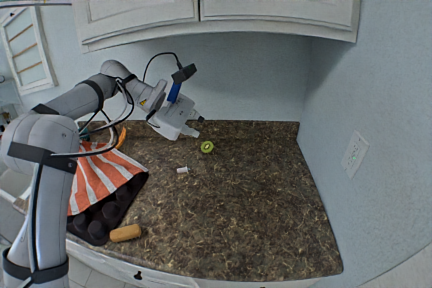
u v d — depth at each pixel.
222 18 0.324
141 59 0.688
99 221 0.429
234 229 0.456
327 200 0.481
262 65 0.666
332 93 0.475
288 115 0.775
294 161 0.692
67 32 0.610
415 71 0.173
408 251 0.156
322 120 0.552
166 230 0.453
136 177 0.603
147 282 0.593
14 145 0.128
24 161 0.137
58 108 0.232
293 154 0.731
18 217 0.752
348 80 0.383
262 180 0.614
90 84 0.296
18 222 0.742
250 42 0.620
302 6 0.286
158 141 0.857
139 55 0.679
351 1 0.257
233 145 0.808
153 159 0.736
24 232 0.108
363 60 0.310
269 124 0.790
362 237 0.285
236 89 0.734
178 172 0.652
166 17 0.324
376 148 0.284
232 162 0.707
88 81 0.299
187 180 0.628
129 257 0.373
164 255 0.387
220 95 0.756
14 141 0.131
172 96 0.438
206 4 0.306
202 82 0.730
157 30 0.359
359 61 0.325
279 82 0.696
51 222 0.139
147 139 0.877
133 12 0.318
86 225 0.427
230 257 0.385
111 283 0.884
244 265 0.365
